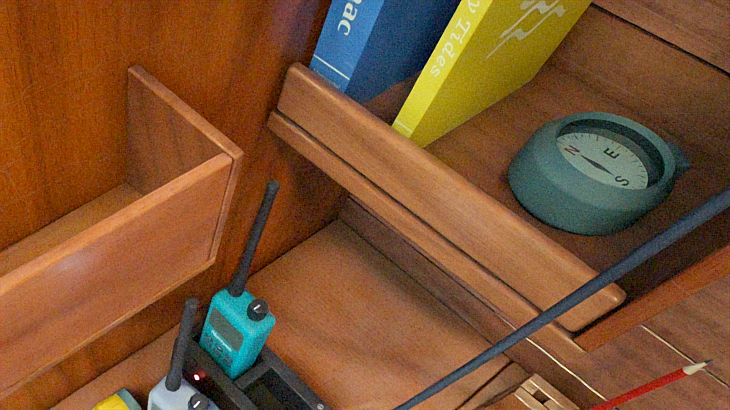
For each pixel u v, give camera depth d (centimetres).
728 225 26.3
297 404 52.5
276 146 44.1
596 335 29.1
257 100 37.4
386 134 33.0
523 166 33.8
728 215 29.0
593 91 40.0
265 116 39.6
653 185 31.0
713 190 35.6
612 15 37.4
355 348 59.7
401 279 63.8
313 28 35.1
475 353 59.4
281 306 62.1
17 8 21.8
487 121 38.6
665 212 34.7
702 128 36.9
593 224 32.2
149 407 46.3
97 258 23.9
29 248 32.4
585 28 38.9
